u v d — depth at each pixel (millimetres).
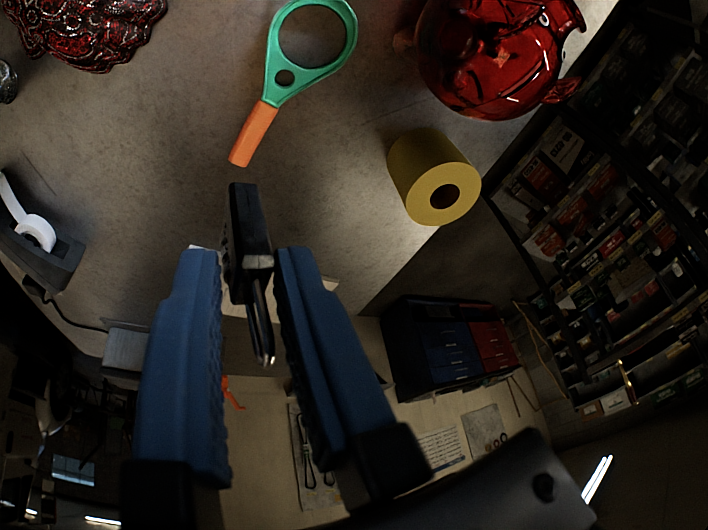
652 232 674
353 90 185
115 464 6718
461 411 2466
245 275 66
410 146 211
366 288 425
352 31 140
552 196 1307
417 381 2104
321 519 1337
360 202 282
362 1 130
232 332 480
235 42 138
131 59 120
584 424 2323
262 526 1157
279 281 66
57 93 109
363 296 444
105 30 85
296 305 56
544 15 77
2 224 130
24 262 160
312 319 53
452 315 2803
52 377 2055
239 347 546
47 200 174
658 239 640
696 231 465
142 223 240
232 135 195
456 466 2003
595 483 1087
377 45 158
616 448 1525
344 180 255
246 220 72
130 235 248
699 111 427
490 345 2558
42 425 1639
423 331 2267
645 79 780
